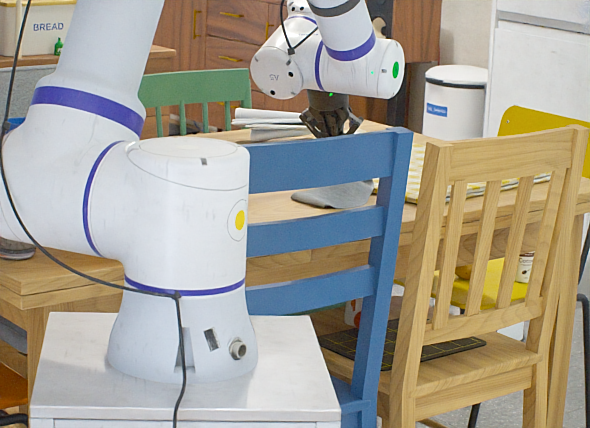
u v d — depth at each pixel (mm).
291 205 2708
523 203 2659
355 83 2407
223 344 1834
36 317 2261
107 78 1920
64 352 1906
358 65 2385
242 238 1847
